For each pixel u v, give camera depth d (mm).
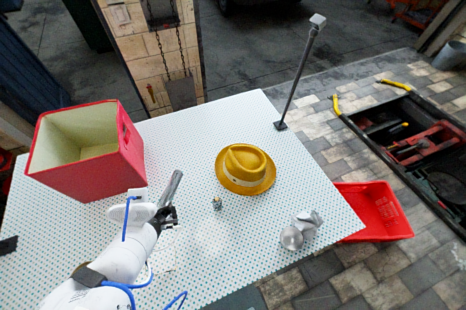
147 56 1227
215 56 2730
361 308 1205
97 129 834
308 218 709
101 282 254
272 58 2688
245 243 720
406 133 2367
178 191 835
